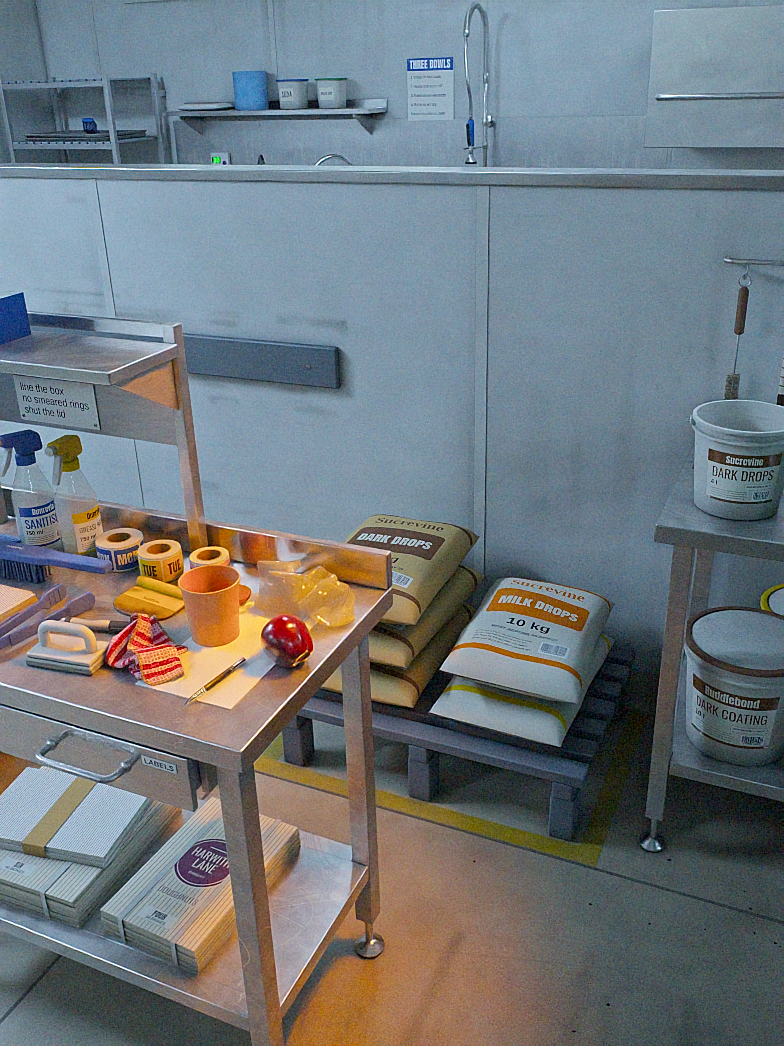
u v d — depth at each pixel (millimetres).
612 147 4807
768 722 2082
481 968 1991
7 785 2552
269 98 5445
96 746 1431
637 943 2037
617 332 2401
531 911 2122
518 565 2781
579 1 4614
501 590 2554
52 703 1433
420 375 2670
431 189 2451
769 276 2208
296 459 2955
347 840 2335
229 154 5670
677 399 2405
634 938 2049
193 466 1738
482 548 2806
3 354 1600
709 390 2364
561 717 2280
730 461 1870
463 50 4918
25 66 5811
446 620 2562
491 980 1964
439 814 2407
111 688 1449
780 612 2292
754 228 2182
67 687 1454
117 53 5722
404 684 2426
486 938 2059
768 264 2154
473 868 2241
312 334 2759
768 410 1979
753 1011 1883
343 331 2714
